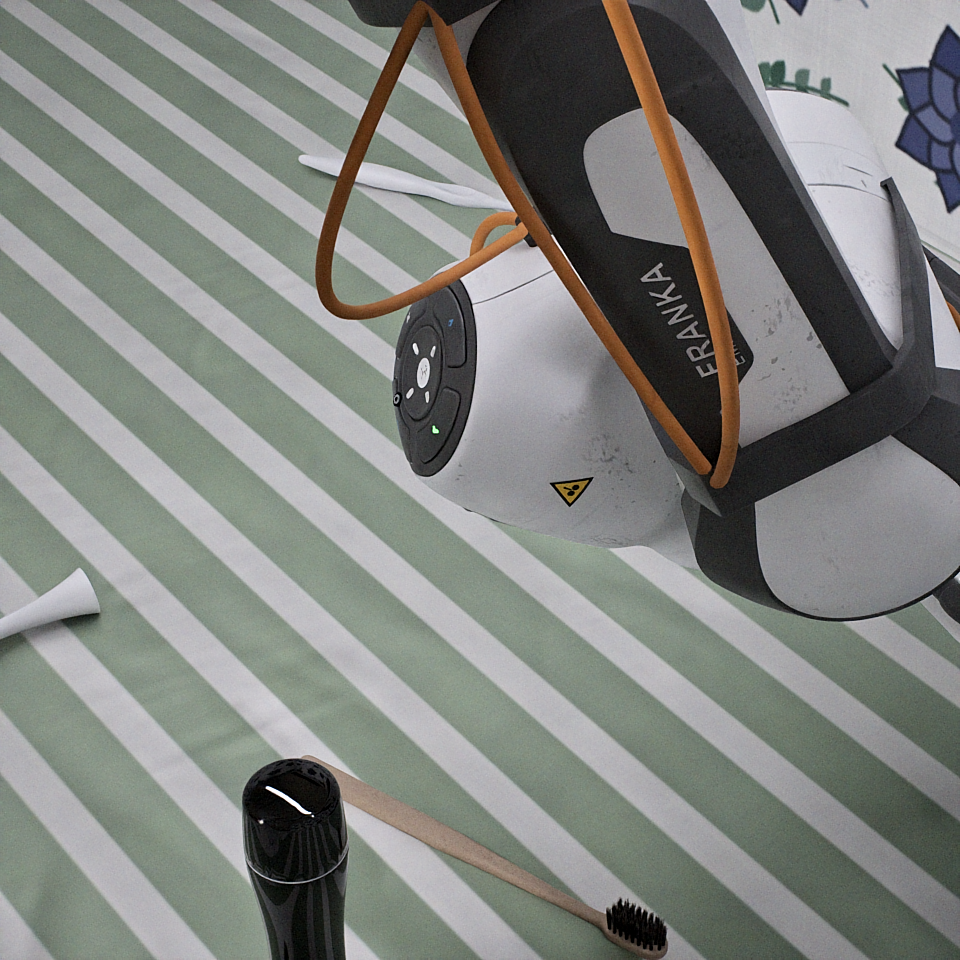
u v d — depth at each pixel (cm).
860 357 58.5
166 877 87.4
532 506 72.4
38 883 87.3
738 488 60.1
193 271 122.5
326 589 101.1
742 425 59.5
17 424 111.4
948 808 89.8
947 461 61.6
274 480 107.5
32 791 91.2
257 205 128.0
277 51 143.3
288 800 71.5
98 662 97.4
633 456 72.0
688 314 56.4
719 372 49.6
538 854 88.1
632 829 89.1
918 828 89.0
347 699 95.3
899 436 60.5
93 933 85.2
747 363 57.7
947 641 97.7
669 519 74.3
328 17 147.0
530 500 72.1
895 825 89.1
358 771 91.9
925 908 85.7
